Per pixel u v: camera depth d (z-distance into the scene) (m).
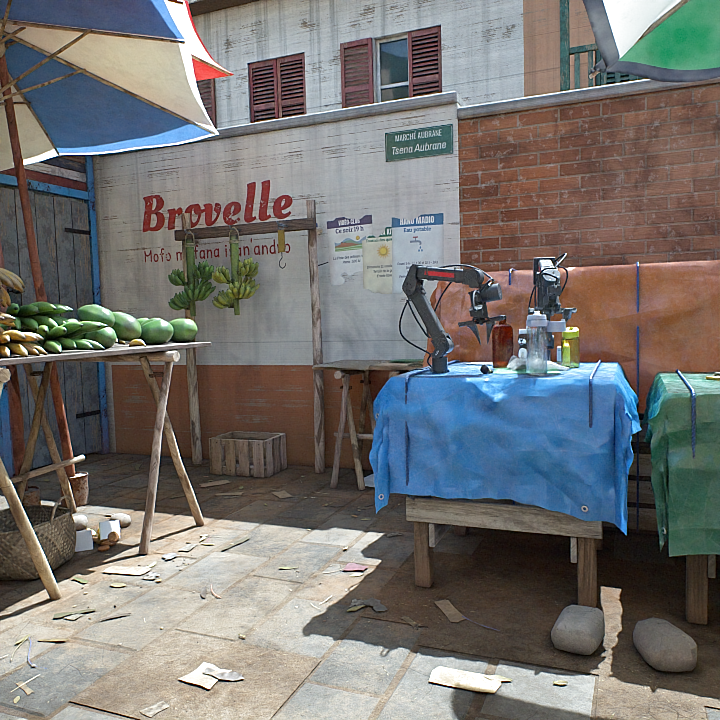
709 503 1.996
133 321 3.050
